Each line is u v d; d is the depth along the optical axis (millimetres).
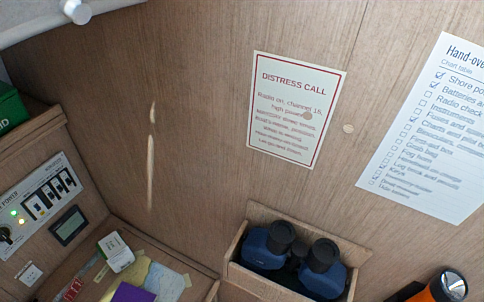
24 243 609
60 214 704
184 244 764
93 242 828
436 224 312
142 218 791
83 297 693
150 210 716
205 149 429
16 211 556
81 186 738
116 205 833
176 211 639
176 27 305
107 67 411
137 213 783
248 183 435
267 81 297
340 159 320
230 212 522
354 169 320
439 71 210
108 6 247
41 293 677
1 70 608
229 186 466
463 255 321
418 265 374
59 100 566
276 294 433
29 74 563
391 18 204
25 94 639
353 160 312
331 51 245
